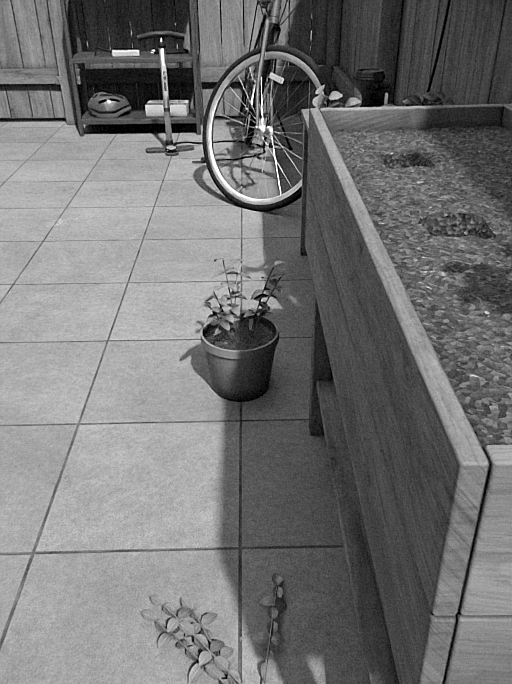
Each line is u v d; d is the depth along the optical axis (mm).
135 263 2447
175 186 3246
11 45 4242
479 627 456
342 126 1241
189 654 1064
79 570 1234
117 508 1368
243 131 4214
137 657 1081
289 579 1209
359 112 1228
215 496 1394
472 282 668
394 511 557
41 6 4133
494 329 587
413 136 1191
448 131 1221
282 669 1060
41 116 4465
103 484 1430
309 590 1188
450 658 477
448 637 462
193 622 1135
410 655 512
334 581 1204
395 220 831
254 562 1243
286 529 1312
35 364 1853
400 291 573
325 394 1434
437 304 628
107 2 4123
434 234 780
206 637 1085
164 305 2153
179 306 2145
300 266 2405
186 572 1225
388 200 898
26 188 3242
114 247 2583
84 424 1613
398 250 743
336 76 4131
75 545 1285
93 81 4318
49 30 4201
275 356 1872
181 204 3014
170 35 3525
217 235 2679
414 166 1022
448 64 1996
